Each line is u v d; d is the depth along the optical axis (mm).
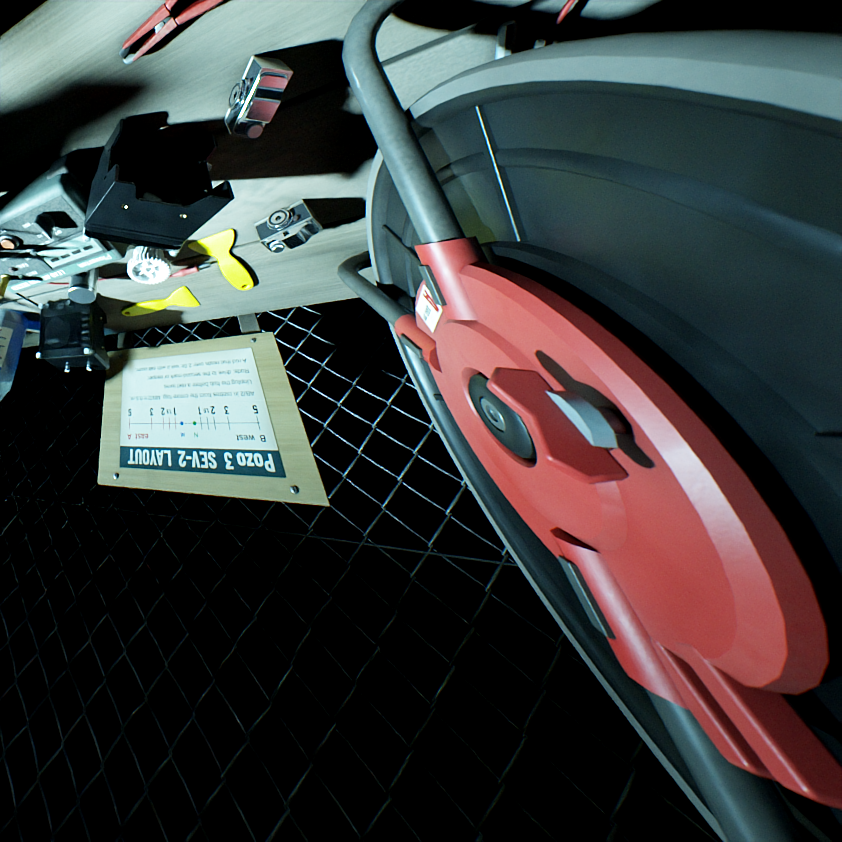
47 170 332
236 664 26551
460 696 20005
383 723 21519
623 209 105
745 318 86
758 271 82
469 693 20231
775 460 85
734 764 99
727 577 87
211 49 242
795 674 84
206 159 276
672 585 101
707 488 88
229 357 460
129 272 397
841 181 67
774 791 99
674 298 99
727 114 79
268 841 353
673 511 95
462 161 164
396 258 262
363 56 193
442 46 223
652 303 104
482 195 160
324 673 24113
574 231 122
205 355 480
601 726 20320
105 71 264
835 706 87
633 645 116
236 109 248
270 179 315
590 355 108
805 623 80
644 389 98
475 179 161
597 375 106
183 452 411
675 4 193
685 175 89
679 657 108
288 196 327
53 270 375
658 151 93
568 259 126
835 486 77
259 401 406
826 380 76
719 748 101
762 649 86
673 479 93
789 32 70
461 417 192
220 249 390
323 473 3276
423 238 173
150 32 240
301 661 25880
